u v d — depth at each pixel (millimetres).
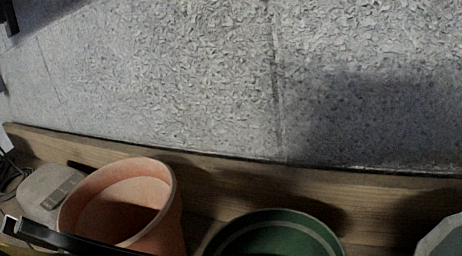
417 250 99
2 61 433
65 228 171
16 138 531
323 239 168
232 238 184
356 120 203
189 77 247
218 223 290
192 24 215
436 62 151
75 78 327
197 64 235
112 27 251
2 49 405
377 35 162
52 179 313
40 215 251
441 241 100
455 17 128
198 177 262
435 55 149
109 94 312
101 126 361
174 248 205
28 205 267
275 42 198
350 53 177
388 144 201
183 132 292
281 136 245
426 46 149
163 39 234
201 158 264
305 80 203
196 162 259
